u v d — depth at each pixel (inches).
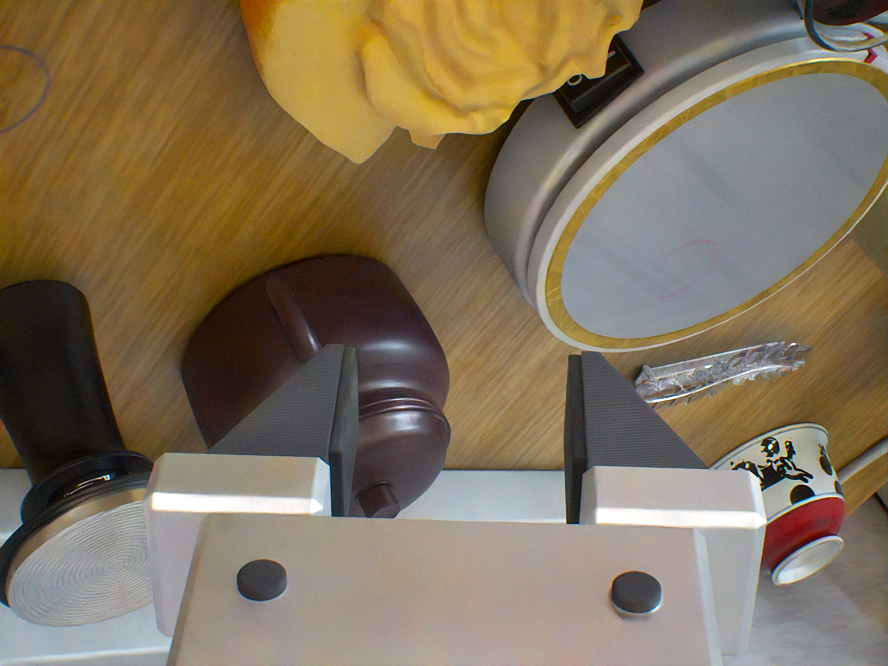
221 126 18.61
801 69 19.67
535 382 26.28
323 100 17.04
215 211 19.70
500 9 16.47
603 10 16.47
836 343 30.01
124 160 18.36
